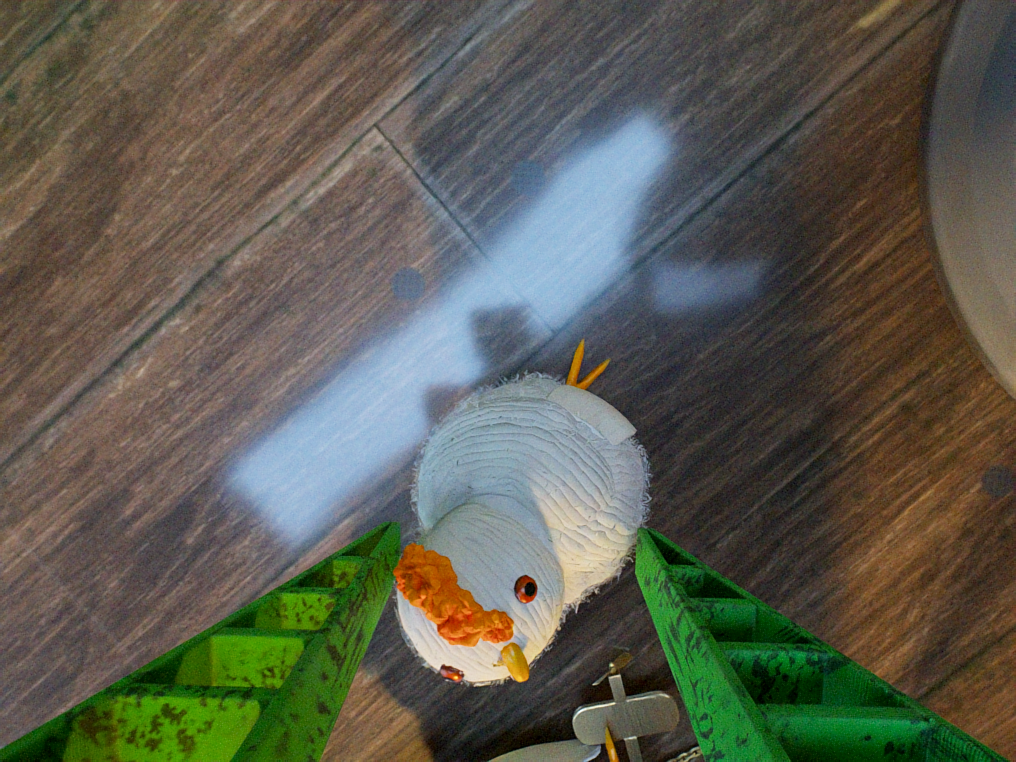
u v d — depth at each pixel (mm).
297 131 201
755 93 197
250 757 62
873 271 202
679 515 211
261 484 213
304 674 77
